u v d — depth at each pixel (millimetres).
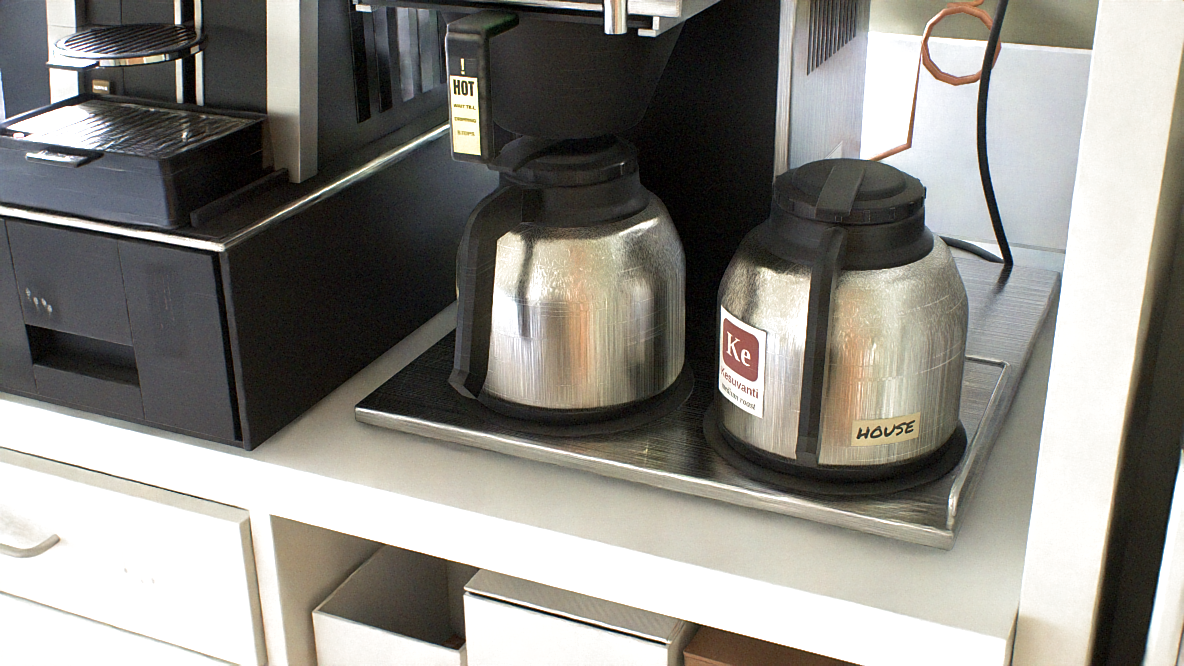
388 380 1053
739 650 984
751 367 900
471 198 1223
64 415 1059
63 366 1041
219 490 1018
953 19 1309
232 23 1031
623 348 961
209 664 1128
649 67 912
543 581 922
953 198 1353
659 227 971
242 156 990
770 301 882
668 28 836
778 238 898
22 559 1178
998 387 992
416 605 1259
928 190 1360
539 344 953
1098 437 758
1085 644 808
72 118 1026
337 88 1065
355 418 1022
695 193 1100
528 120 920
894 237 873
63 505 1129
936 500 889
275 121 1026
